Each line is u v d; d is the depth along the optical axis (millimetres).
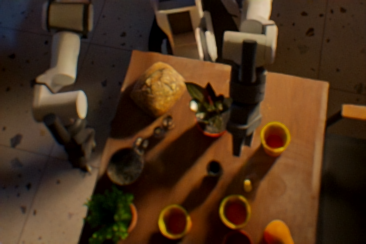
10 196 2259
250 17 1194
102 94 2440
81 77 2497
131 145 1560
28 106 2457
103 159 1550
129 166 1494
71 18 1295
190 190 1475
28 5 2744
